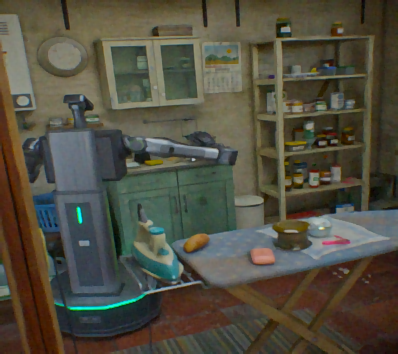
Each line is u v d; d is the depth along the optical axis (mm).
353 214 1755
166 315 2524
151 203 2939
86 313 2250
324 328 2307
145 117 3223
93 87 3047
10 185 1127
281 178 3319
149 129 3255
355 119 3849
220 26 3238
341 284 1544
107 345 2269
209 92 3332
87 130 2093
